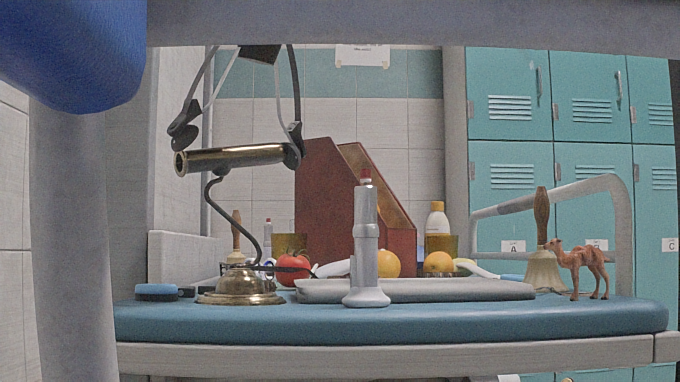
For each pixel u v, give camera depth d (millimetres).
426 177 2856
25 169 1000
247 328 753
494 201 2387
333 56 2877
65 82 137
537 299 899
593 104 2424
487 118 2406
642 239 2398
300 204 1683
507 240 2379
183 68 1668
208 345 749
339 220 1606
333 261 1610
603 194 2403
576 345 760
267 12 229
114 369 202
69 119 198
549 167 2402
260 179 2831
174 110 1578
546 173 2401
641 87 2438
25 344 980
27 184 1009
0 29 101
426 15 231
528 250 2380
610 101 2426
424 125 2871
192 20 229
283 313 763
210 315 757
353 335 757
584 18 233
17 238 968
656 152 2423
